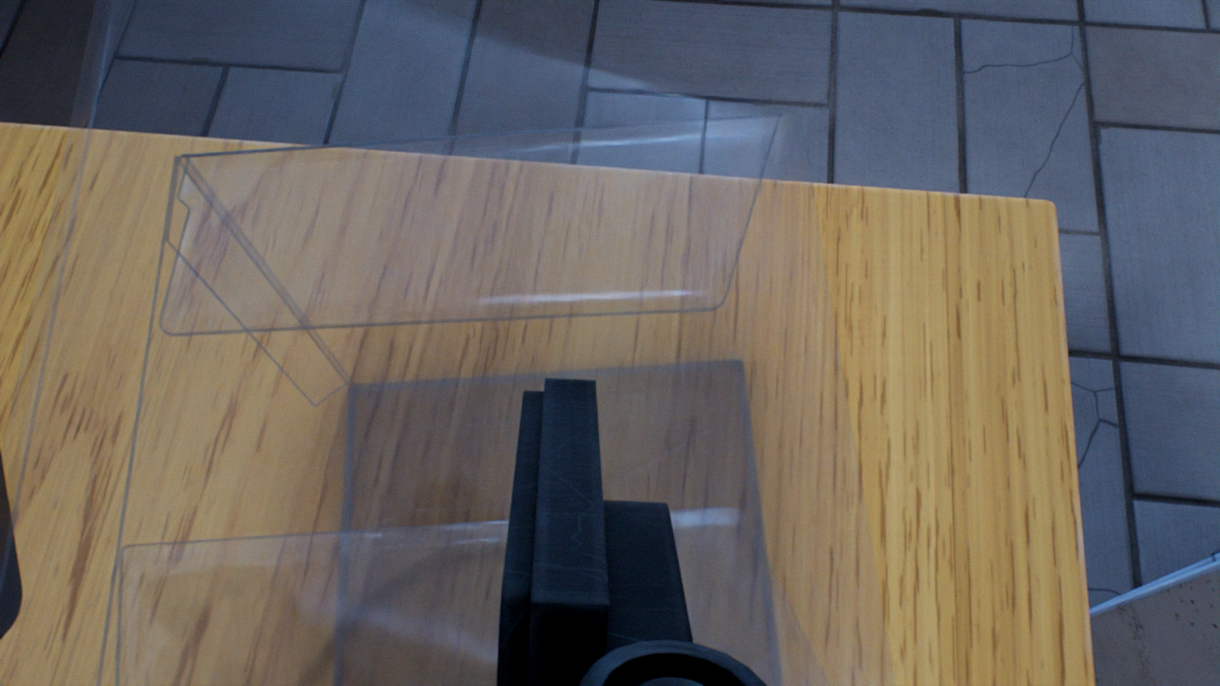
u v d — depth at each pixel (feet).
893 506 0.778
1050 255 0.864
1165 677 1.213
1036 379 0.817
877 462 0.793
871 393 0.817
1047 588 0.748
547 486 0.252
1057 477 0.783
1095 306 2.906
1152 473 2.697
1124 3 3.364
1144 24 3.328
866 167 3.131
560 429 0.284
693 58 3.331
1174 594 1.131
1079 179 3.086
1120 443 2.741
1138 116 3.173
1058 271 0.858
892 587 0.753
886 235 0.877
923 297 0.851
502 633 0.213
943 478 0.786
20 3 3.543
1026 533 0.766
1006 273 0.858
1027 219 0.879
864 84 3.264
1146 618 1.206
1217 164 3.090
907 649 0.734
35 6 3.529
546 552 0.223
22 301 0.881
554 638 0.209
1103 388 2.802
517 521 0.243
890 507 0.778
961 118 3.202
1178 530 2.632
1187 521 2.641
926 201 0.890
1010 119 3.186
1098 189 3.076
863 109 3.223
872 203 0.891
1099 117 3.177
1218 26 3.309
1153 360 2.838
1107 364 2.831
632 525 0.287
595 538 0.230
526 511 0.248
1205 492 2.671
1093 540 2.629
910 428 0.804
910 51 3.313
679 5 3.428
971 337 0.834
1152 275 2.941
